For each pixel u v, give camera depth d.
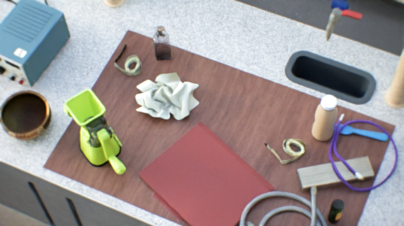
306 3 2.571
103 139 2.027
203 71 2.325
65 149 2.205
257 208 2.096
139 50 2.372
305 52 2.347
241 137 2.208
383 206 2.089
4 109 2.222
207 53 2.360
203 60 2.346
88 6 2.466
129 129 2.232
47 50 2.294
